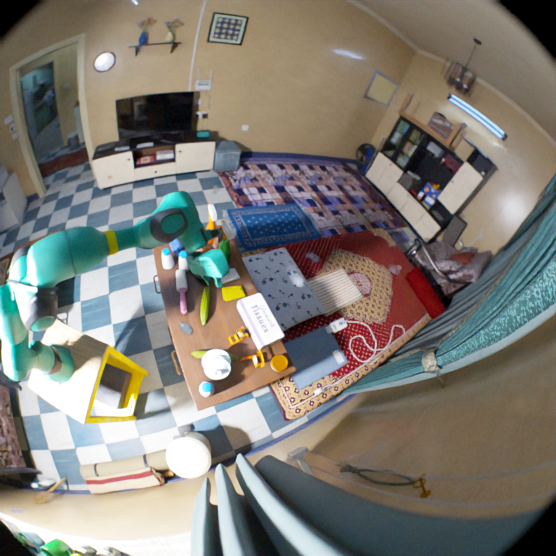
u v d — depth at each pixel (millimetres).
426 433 459
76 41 635
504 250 2043
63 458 753
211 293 1030
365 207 3338
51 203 1910
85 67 1017
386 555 62
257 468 492
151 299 1684
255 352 926
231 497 272
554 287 252
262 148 3289
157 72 1594
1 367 833
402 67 2337
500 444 183
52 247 299
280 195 2884
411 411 679
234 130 2803
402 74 2490
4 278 1224
